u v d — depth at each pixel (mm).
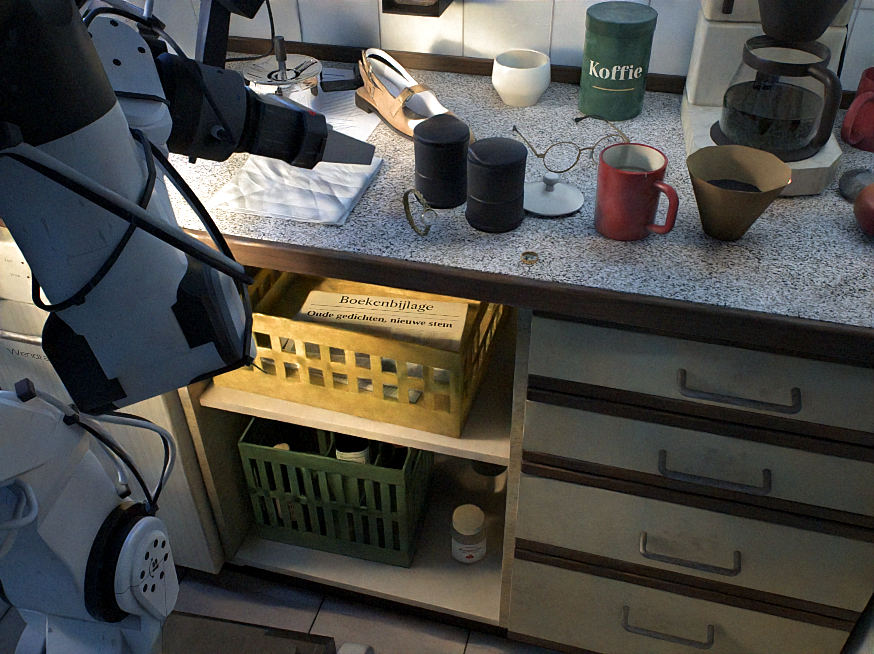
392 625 1589
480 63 1395
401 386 1205
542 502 1186
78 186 438
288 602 1631
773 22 990
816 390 936
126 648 1032
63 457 809
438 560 1540
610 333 966
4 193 461
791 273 939
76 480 882
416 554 1552
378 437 1256
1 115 431
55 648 1030
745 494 1065
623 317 921
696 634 1278
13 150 426
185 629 1377
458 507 1505
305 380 1263
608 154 987
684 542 1155
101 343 520
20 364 1311
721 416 996
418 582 1504
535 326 990
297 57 1322
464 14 1365
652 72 1340
